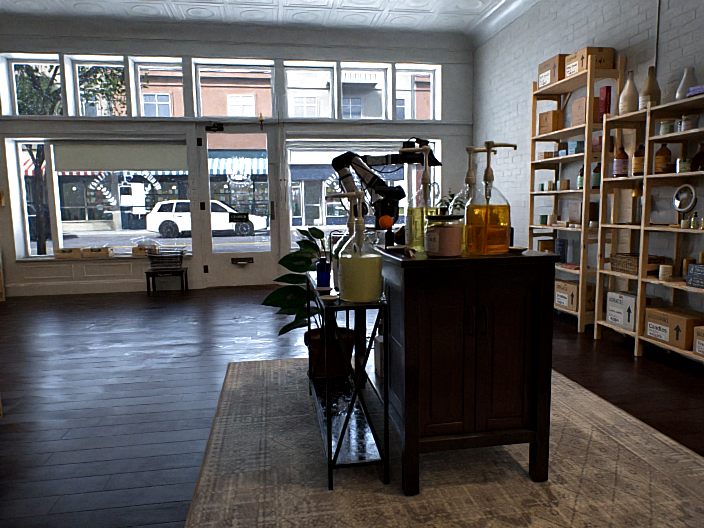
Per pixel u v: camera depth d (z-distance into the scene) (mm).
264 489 1976
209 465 2164
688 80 3211
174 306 5620
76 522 1795
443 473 2072
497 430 1989
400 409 2120
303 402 2836
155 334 4407
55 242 6658
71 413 2746
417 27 6542
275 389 3041
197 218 6689
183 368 3475
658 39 3697
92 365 3572
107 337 4331
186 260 6729
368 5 5802
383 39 6739
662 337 3361
